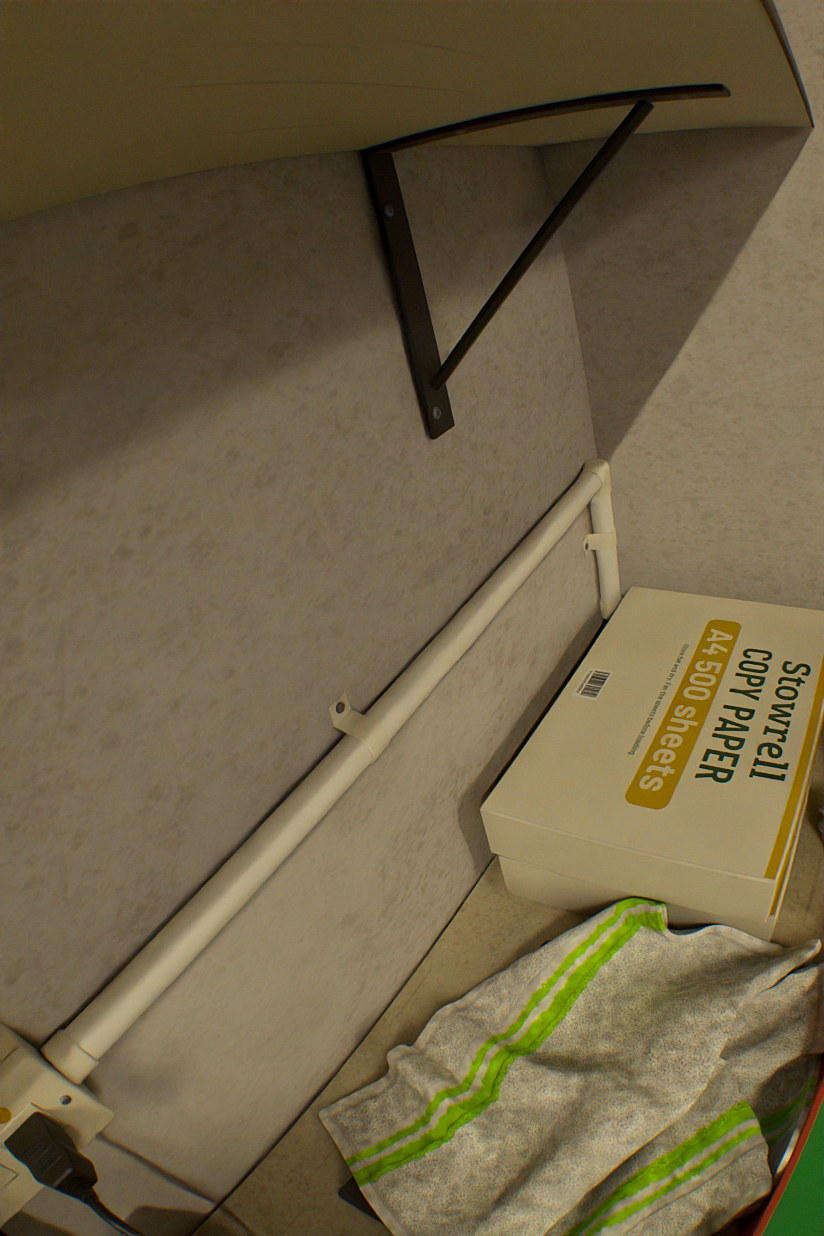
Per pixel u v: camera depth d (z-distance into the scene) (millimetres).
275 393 320
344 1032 413
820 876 448
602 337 591
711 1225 234
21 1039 208
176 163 218
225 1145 315
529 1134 322
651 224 509
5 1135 170
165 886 288
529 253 333
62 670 242
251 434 311
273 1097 353
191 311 272
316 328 336
